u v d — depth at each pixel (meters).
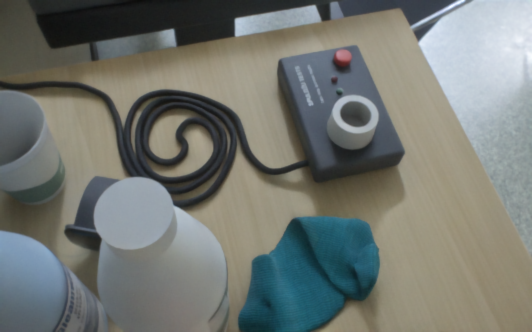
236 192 0.485
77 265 0.445
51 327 0.300
